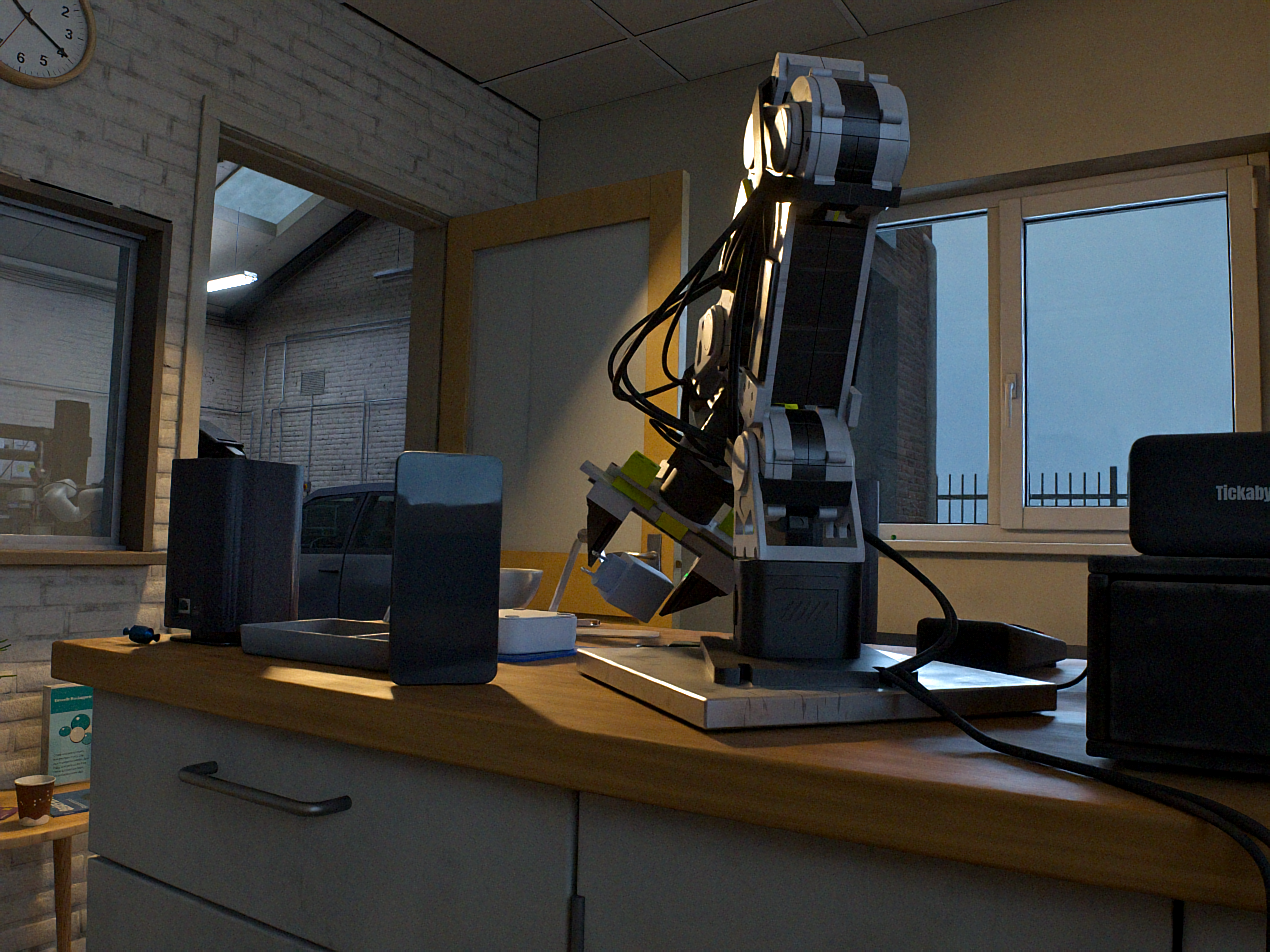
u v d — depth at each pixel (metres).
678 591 0.920
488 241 3.028
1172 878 0.378
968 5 2.678
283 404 12.081
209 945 0.755
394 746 0.615
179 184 2.328
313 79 2.672
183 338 2.338
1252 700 0.417
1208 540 0.518
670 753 0.507
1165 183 2.500
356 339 11.425
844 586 0.657
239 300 12.264
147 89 2.253
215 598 0.865
